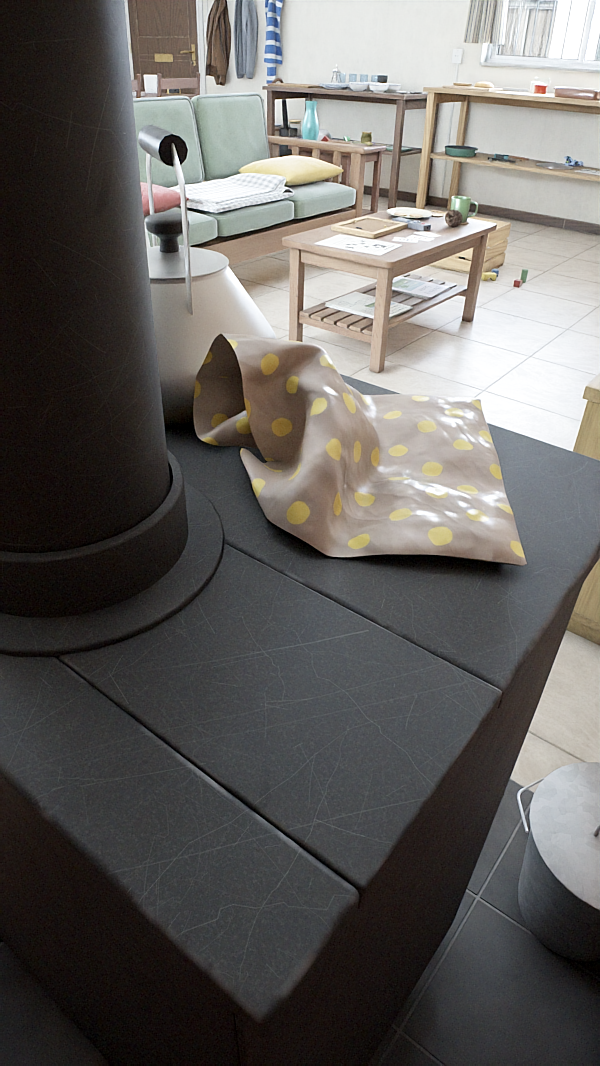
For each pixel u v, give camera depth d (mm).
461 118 4825
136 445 335
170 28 6078
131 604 361
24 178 240
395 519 422
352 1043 560
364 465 468
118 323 296
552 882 836
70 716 307
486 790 577
